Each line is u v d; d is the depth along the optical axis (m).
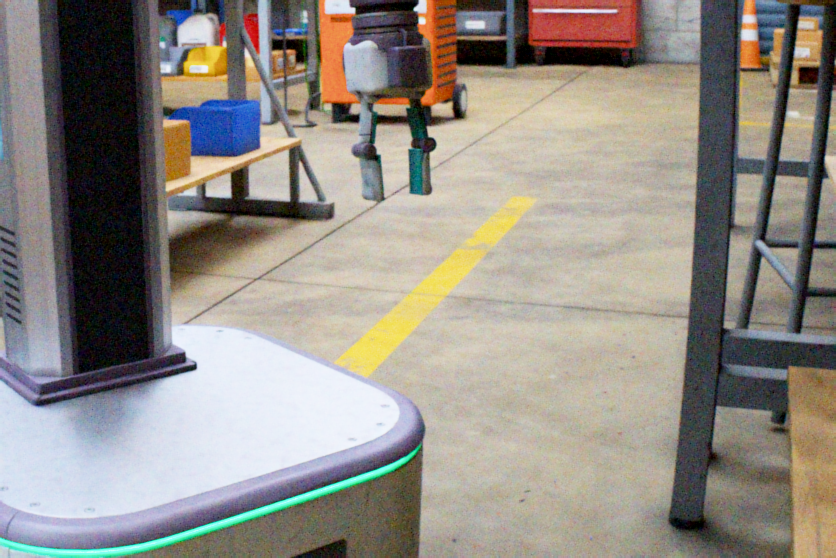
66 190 1.063
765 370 1.203
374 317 2.156
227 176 3.712
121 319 1.114
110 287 1.103
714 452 1.452
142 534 0.829
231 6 3.025
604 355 1.866
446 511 1.361
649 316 2.055
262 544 0.885
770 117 4.604
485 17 7.208
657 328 1.983
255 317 2.195
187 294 2.375
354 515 0.930
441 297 2.259
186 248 2.771
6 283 1.123
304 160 3.022
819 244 1.711
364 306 2.229
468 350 1.939
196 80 5.060
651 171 3.484
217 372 1.142
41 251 1.071
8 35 1.036
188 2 8.911
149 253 1.117
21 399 1.091
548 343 1.947
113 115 1.076
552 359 1.866
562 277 2.352
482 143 4.167
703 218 1.185
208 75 5.048
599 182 3.344
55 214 1.063
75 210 1.072
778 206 2.904
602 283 2.289
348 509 0.925
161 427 1.009
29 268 1.078
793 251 2.440
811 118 4.539
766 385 1.182
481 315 2.129
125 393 1.096
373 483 0.934
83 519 0.840
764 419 1.541
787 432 1.488
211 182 3.619
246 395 1.076
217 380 1.120
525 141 4.175
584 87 5.923
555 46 7.598
